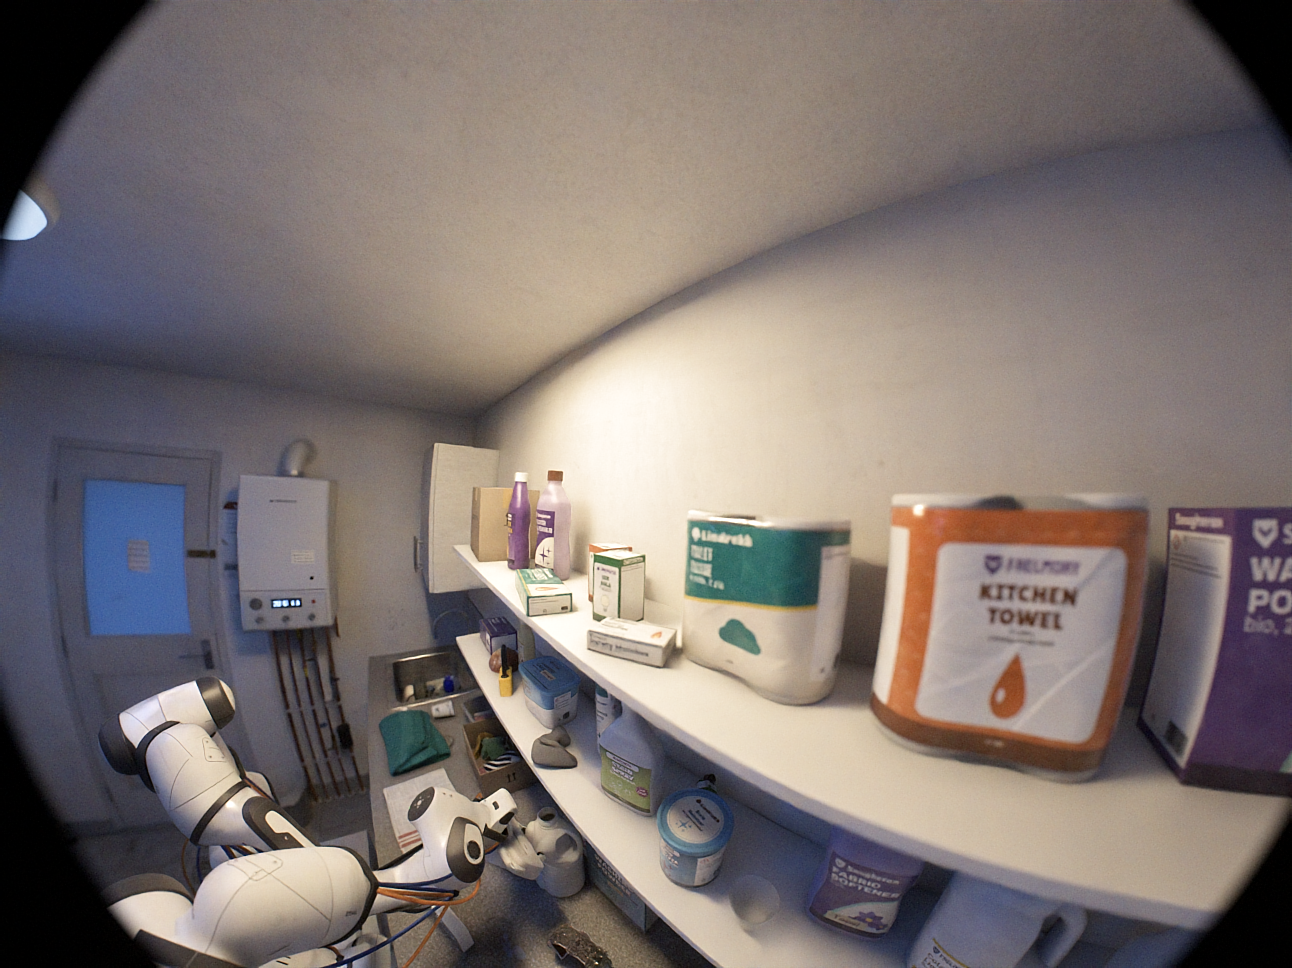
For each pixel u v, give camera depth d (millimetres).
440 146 254
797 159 295
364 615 1273
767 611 293
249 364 714
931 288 305
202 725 186
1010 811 97
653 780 395
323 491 1009
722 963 159
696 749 226
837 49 155
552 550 686
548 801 703
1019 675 140
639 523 651
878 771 166
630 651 359
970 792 123
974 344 274
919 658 191
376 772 622
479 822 364
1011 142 178
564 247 483
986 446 267
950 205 274
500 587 603
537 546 722
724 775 448
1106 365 174
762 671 288
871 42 139
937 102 174
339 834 720
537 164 310
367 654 1252
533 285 590
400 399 1350
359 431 1305
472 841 307
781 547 290
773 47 166
